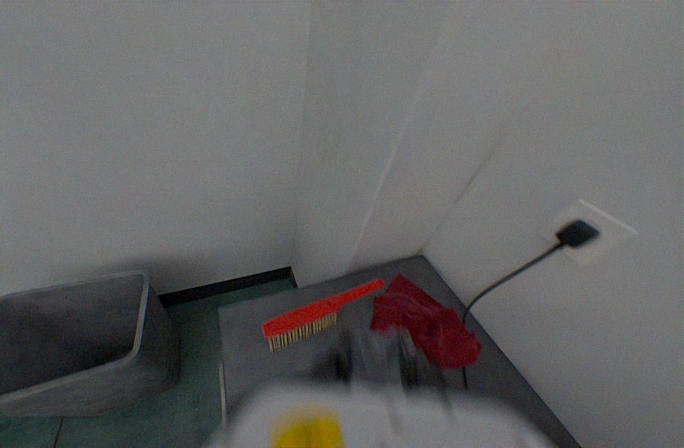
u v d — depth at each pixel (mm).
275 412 74
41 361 719
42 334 740
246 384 384
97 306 793
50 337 765
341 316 504
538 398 459
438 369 108
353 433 62
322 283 555
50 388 560
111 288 765
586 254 369
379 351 135
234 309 470
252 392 378
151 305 776
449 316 523
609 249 346
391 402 77
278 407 76
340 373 117
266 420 70
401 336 144
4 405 538
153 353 738
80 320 805
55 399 617
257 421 70
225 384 378
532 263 428
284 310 488
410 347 125
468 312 577
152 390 879
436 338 477
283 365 414
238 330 442
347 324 493
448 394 90
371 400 78
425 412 71
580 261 377
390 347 145
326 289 545
